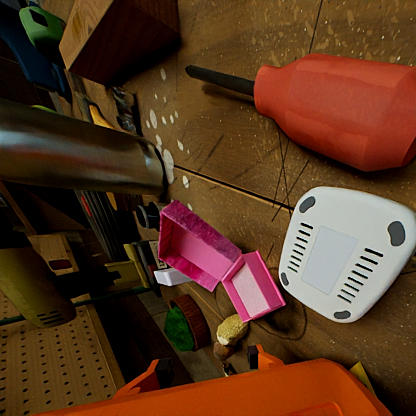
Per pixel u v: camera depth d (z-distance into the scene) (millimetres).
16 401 285
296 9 87
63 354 358
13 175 169
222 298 268
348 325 132
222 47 121
